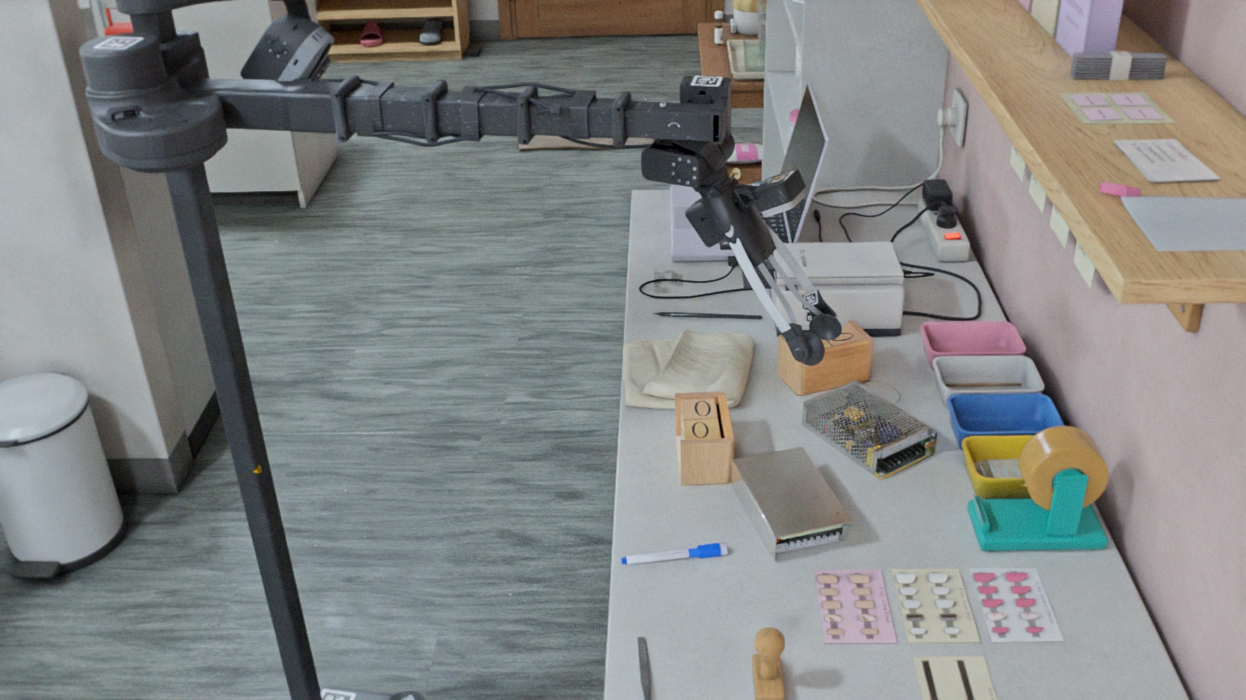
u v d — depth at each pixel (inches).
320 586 100.78
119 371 105.60
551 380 127.26
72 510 100.96
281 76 57.04
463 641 94.80
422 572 101.93
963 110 85.96
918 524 58.54
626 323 76.28
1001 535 56.41
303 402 125.13
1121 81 47.69
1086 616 52.73
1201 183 38.98
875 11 90.47
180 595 100.28
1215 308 46.96
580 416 121.31
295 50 56.22
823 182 97.60
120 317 102.80
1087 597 53.76
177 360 113.13
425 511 109.00
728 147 54.27
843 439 63.23
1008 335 71.70
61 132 94.35
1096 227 36.40
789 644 51.97
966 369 68.77
